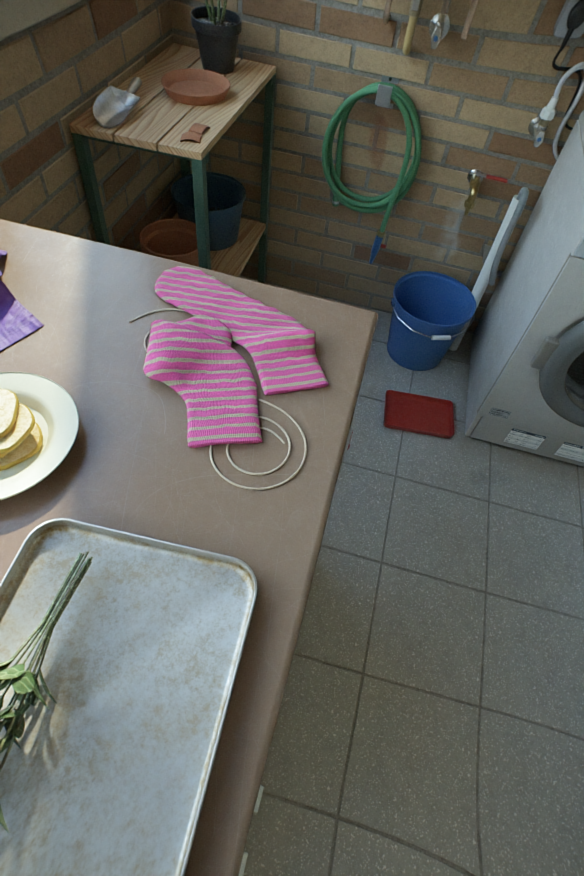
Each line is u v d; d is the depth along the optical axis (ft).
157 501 1.723
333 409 2.041
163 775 1.265
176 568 1.586
